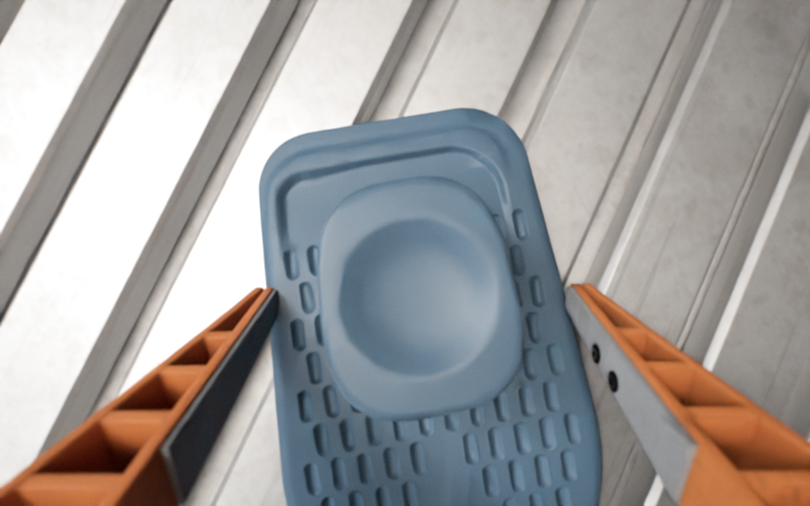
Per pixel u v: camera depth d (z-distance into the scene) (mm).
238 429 118
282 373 97
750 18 116
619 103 114
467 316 77
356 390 74
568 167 112
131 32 115
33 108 109
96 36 110
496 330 75
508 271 76
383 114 124
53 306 106
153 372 69
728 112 115
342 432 97
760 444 58
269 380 119
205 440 64
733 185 114
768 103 115
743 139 114
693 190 113
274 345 98
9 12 117
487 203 102
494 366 75
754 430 58
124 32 113
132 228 108
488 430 98
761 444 58
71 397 106
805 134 115
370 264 77
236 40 111
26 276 107
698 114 114
